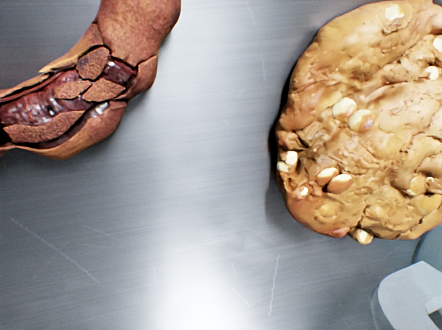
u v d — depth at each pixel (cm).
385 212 17.7
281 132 17.0
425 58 16.2
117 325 20.8
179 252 19.8
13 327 19.4
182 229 19.2
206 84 16.4
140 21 12.9
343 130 16.7
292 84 16.4
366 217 17.8
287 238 21.0
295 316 23.7
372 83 16.7
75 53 13.4
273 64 16.7
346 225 18.1
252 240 20.5
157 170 17.6
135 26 13.0
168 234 19.2
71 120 13.6
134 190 17.7
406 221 18.2
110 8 12.8
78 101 13.5
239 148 18.0
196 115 16.9
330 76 16.0
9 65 14.5
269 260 21.4
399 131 16.2
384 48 15.7
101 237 18.4
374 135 16.3
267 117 17.7
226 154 18.0
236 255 20.7
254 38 16.1
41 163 16.3
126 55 13.2
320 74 16.1
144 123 16.5
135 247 19.0
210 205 19.0
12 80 14.8
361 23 15.4
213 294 21.5
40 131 13.6
